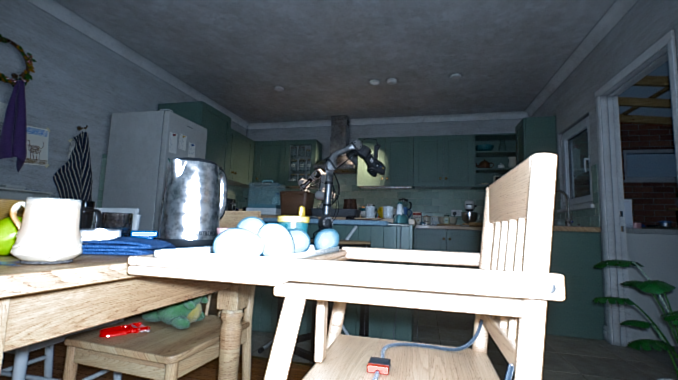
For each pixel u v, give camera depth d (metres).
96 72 3.265
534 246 0.441
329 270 0.472
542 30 2.986
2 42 2.536
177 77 4.205
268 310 2.760
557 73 3.747
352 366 0.650
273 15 2.908
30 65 2.681
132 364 1.014
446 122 5.237
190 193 0.936
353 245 1.991
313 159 5.329
